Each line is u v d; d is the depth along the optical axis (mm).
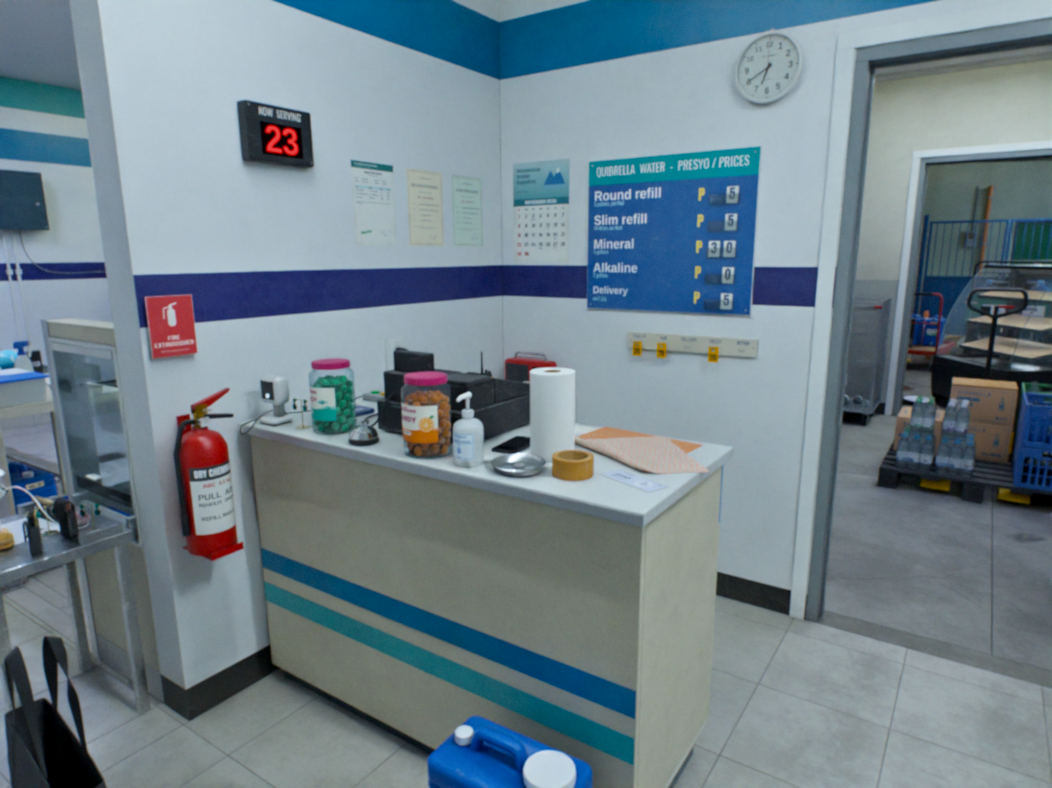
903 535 3491
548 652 1610
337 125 2335
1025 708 2164
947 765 1925
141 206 1832
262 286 2165
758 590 2782
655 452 1775
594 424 3082
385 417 1986
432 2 2643
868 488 4189
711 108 2547
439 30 2693
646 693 1537
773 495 2677
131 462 2034
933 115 5485
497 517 1625
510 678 1696
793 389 2562
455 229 2905
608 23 2712
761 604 2786
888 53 2202
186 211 1935
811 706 2178
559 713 1624
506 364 3175
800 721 2109
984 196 13771
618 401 2991
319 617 2111
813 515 2604
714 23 2487
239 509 2188
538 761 1462
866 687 2272
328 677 2144
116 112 1755
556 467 1572
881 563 3178
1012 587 2944
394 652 1934
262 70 2081
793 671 2361
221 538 1954
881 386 6006
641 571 1429
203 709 2161
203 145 1955
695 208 2635
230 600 2198
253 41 2046
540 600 1595
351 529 1946
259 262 2147
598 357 3008
